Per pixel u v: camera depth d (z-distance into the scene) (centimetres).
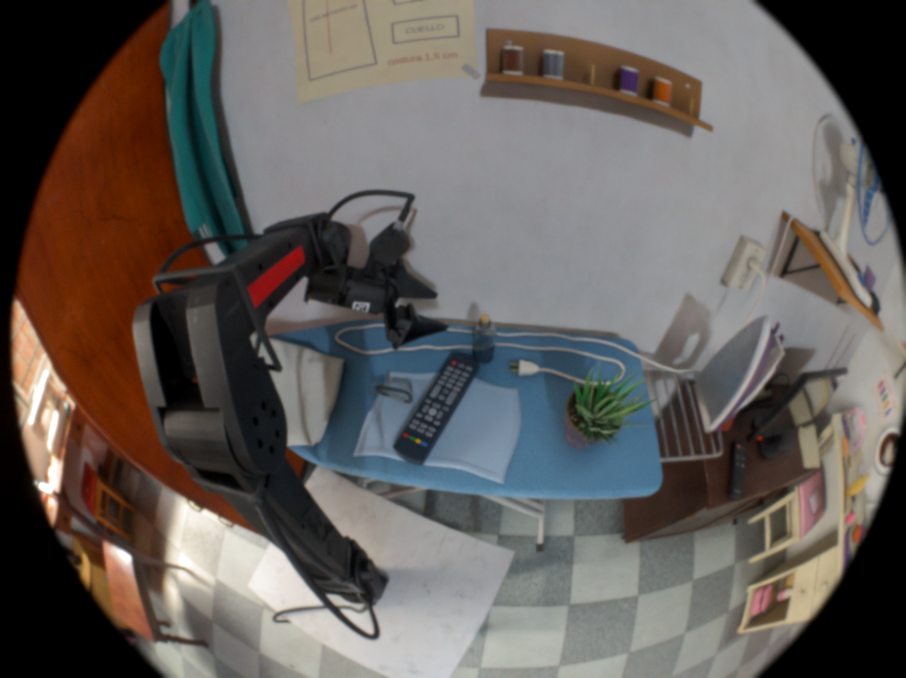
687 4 13.2
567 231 54.5
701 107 30.5
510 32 29.2
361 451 48.5
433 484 45.4
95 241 25.3
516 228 55.8
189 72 24.8
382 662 27.9
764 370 37.3
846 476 28.0
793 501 62.0
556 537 108.4
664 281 58.2
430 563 40.3
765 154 30.3
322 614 32.9
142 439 43.3
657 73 28.4
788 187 32.0
